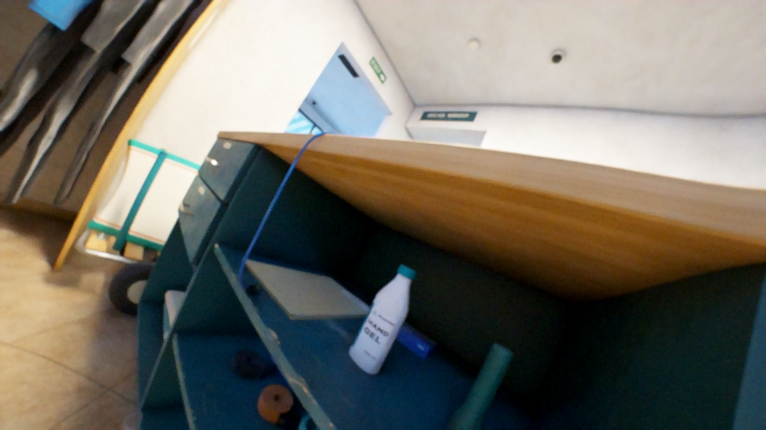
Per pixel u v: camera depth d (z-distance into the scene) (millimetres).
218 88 1482
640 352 163
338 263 851
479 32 1781
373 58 2395
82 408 447
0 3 767
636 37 1211
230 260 461
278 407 428
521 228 232
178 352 441
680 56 1160
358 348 335
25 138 872
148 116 1234
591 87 1692
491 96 2369
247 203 543
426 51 2229
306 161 454
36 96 725
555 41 1532
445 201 273
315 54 1924
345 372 294
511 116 2291
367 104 3724
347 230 836
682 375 110
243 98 1626
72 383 478
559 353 450
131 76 862
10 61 802
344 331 421
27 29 809
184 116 1384
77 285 754
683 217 102
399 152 242
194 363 441
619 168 129
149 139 1274
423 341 493
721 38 1016
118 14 693
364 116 4156
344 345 368
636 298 211
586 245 188
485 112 2489
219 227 510
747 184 1129
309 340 329
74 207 1065
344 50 2191
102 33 682
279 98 1826
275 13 1576
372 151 267
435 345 508
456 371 484
